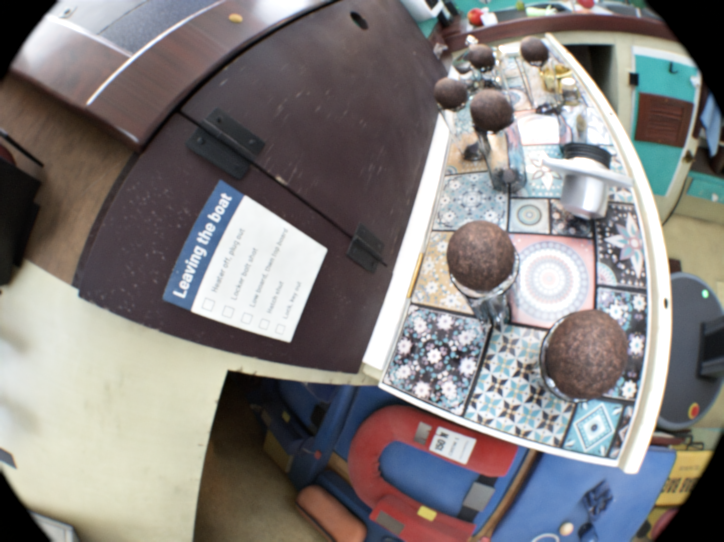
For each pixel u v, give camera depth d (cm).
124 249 9.2
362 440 49.4
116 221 8.6
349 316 23.9
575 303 14.0
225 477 58.4
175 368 13.1
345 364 24.2
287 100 15.4
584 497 14.1
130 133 7.6
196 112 10.7
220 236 13.8
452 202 27.4
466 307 21.3
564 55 18.0
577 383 5.6
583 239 14.9
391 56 24.2
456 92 19.1
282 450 67.9
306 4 12.7
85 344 7.9
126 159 9.0
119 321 10.0
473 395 17.2
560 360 6.6
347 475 57.9
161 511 9.2
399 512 31.7
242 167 13.9
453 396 18.4
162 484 10.4
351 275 23.4
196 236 12.6
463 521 26.7
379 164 24.5
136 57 5.6
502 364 16.7
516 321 17.4
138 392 10.7
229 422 87.9
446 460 39.6
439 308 23.4
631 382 7.7
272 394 81.1
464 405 17.3
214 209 13.2
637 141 26.4
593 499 11.9
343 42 17.9
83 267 7.9
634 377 7.6
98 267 8.0
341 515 40.4
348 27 17.9
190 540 10.1
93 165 7.3
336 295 22.2
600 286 12.6
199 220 12.5
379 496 38.8
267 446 73.3
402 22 25.5
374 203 24.6
